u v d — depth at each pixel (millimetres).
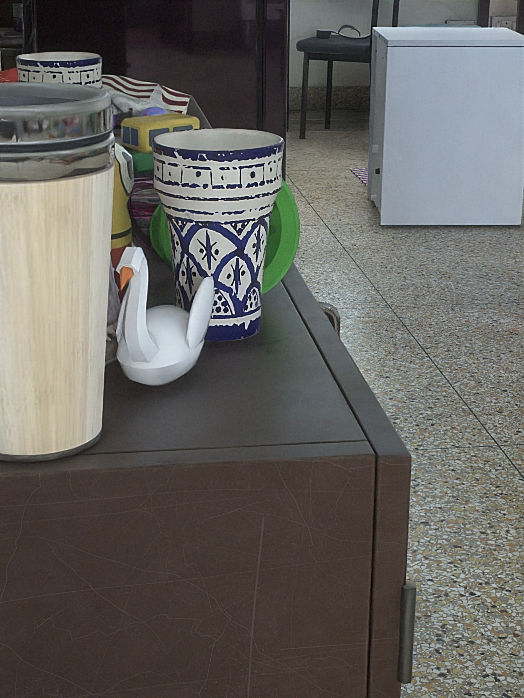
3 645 624
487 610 1858
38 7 3096
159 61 3176
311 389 700
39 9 3098
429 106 3968
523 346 2982
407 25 5841
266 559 628
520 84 3952
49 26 3114
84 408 610
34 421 597
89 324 596
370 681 663
